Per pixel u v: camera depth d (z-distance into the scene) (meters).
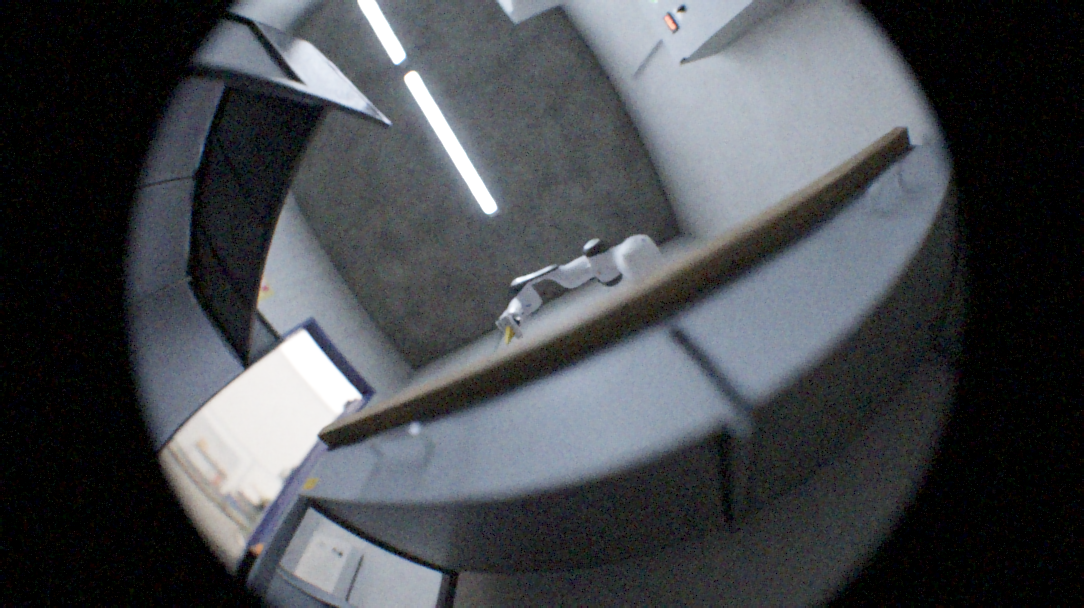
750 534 0.310
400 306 2.349
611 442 0.171
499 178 1.915
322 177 1.830
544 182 1.930
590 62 1.548
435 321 2.409
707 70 0.761
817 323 0.138
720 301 0.236
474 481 0.194
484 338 2.380
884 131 0.227
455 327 2.433
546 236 2.097
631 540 0.271
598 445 0.175
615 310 0.300
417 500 0.194
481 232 2.081
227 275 0.423
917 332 0.143
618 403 0.203
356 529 0.342
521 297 1.079
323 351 1.820
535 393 0.275
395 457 0.281
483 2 1.305
